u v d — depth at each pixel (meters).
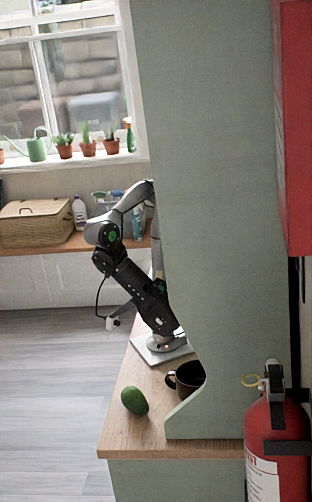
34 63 3.701
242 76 0.959
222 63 0.954
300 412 0.926
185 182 1.052
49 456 2.555
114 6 3.654
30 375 3.143
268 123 0.987
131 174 3.764
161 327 1.379
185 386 1.396
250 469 0.961
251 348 1.189
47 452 2.580
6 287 3.754
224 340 1.189
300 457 0.920
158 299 1.368
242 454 1.270
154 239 1.543
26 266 3.655
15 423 2.790
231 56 0.948
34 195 3.918
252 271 1.112
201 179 1.045
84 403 2.865
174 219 1.086
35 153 3.782
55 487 2.385
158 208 1.081
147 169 3.735
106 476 2.406
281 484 0.934
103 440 1.348
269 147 1.005
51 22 3.712
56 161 3.769
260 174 1.027
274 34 0.710
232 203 1.058
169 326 1.368
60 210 3.581
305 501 0.968
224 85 0.969
